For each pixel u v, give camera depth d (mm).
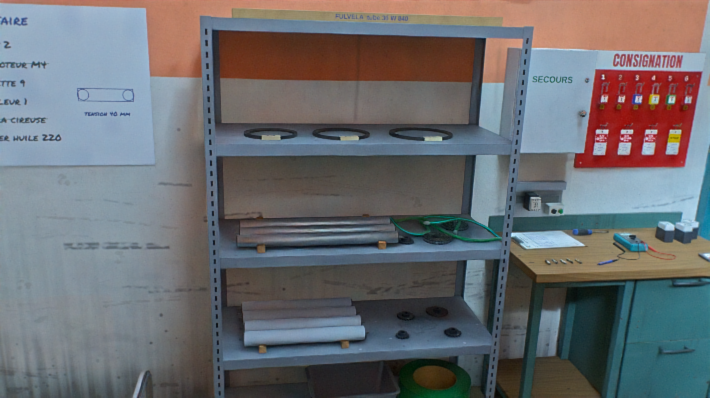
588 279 2533
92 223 2680
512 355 3243
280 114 2681
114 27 2468
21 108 2496
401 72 2717
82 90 2515
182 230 2755
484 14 2706
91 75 2504
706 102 3010
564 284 2585
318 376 2911
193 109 2614
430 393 2749
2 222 2615
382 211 2889
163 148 2639
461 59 2746
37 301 2737
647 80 2900
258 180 2748
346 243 2436
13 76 2457
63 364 2841
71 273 2727
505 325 3183
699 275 2621
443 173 2886
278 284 2907
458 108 2808
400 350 2544
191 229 2761
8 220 2617
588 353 3008
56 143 2557
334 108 2713
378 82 2713
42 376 2841
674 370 2809
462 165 2891
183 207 2726
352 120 2742
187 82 2579
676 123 2990
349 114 2732
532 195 2874
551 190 2959
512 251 2735
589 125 2916
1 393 2831
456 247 2493
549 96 2704
